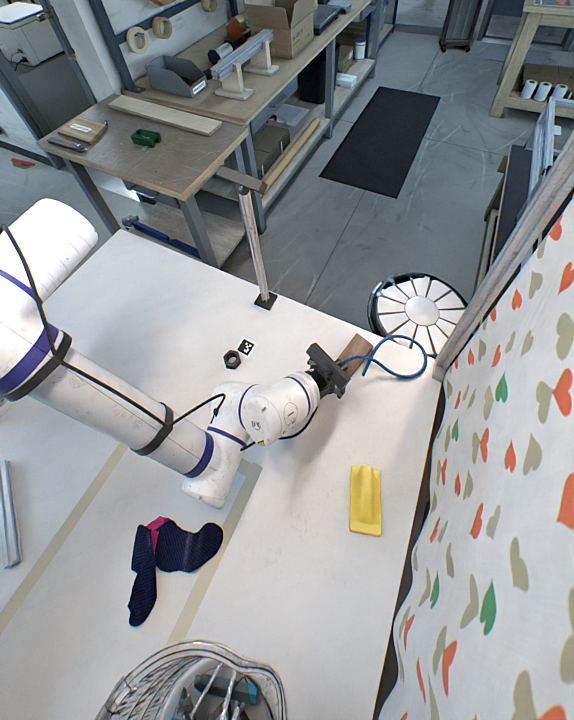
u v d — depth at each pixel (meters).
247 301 1.227
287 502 0.853
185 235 2.147
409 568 1.276
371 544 0.795
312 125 2.760
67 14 1.697
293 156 2.557
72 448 0.958
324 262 2.196
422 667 0.511
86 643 0.721
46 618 0.748
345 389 1.017
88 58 1.846
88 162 1.537
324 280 2.108
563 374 0.404
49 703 0.673
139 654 0.707
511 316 0.651
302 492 0.865
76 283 1.322
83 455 0.945
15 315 0.535
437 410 1.610
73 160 1.596
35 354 0.542
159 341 1.148
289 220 2.450
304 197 2.594
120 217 2.570
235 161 1.729
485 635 0.389
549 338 0.454
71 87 2.968
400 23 4.464
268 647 0.703
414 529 1.345
